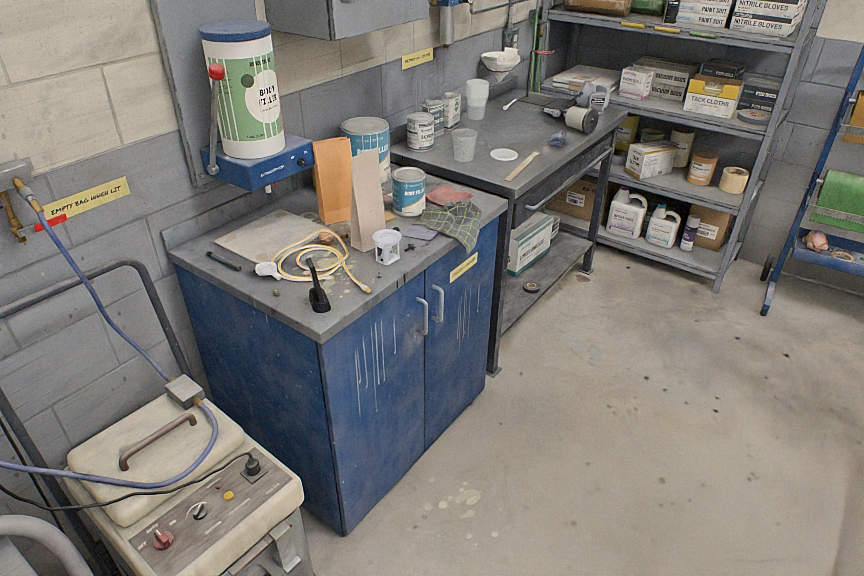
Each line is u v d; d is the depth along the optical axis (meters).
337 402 1.574
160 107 1.525
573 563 1.845
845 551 1.874
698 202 2.908
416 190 1.807
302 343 1.475
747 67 2.894
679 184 3.008
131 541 1.253
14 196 1.314
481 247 1.962
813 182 2.645
